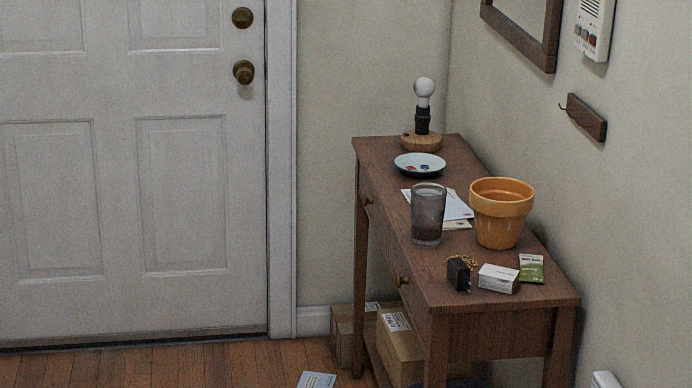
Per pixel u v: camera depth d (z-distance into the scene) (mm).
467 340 2031
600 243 1942
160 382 3069
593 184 1965
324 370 3148
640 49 1735
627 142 1803
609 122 1877
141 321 3230
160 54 2883
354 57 2976
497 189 2235
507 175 2504
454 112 2986
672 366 1666
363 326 3029
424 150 2702
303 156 3081
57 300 3153
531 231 2271
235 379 3092
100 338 3226
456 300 1972
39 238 3059
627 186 1810
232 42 2901
